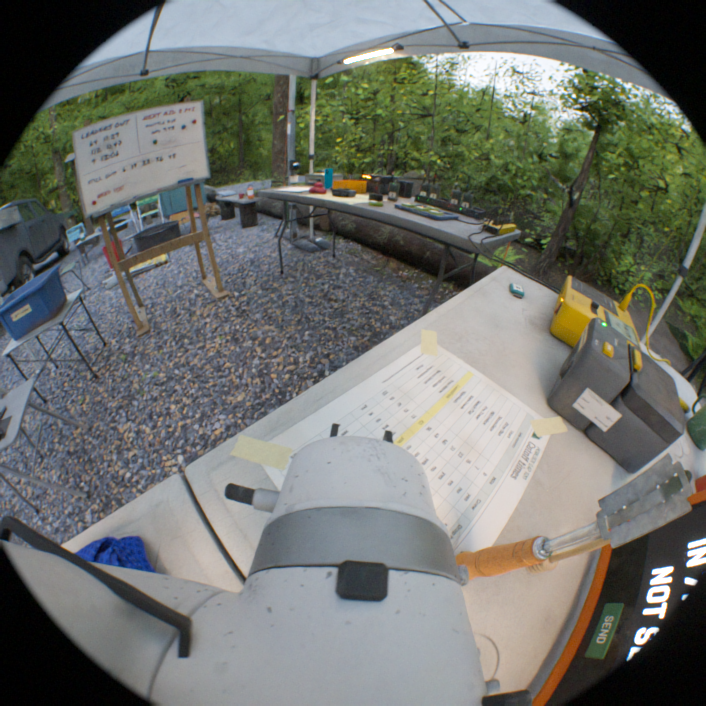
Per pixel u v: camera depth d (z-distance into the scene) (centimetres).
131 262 134.9
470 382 31.0
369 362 32.8
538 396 29.8
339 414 26.5
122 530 13.8
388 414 26.9
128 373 118.2
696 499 6.9
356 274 221.3
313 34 97.8
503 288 54.3
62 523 48.1
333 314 172.4
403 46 86.3
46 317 75.1
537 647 8.7
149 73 65.0
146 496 17.0
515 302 49.6
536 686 5.6
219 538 16.5
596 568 12.0
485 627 11.3
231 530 16.8
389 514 6.8
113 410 98.6
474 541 17.1
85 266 272.8
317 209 316.7
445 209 134.9
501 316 44.3
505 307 47.2
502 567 10.3
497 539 17.1
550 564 12.7
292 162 221.4
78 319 157.6
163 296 183.5
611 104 92.5
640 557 8.7
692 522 6.0
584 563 13.5
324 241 264.0
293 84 164.3
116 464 78.9
